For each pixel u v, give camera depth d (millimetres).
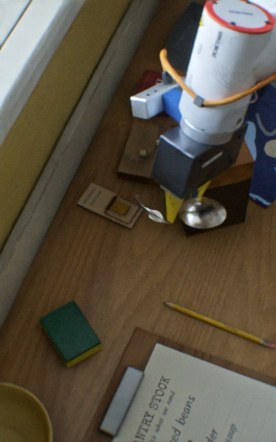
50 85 1084
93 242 1171
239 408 1013
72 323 1069
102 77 1245
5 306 1085
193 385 1033
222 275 1133
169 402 1020
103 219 1194
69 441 997
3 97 843
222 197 1105
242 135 950
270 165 1241
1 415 1000
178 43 1405
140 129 1268
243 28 785
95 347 1056
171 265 1145
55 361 1062
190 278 1132
